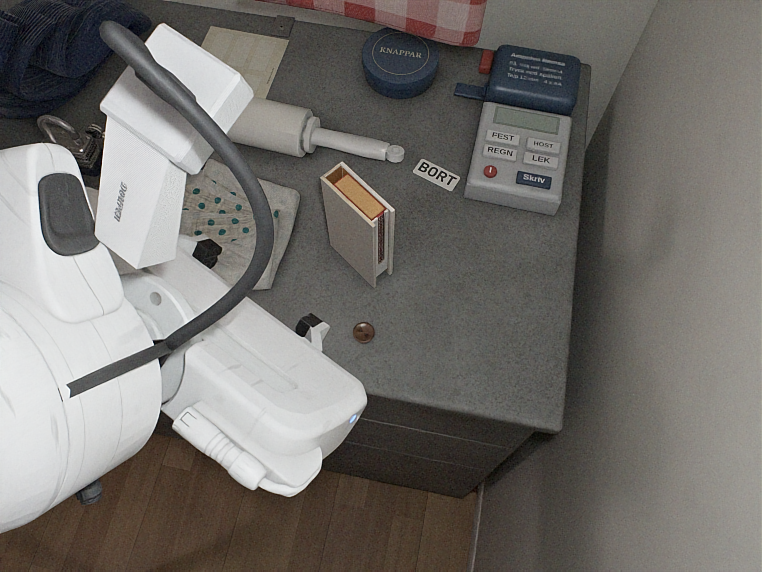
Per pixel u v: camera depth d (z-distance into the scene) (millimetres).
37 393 194
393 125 730
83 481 222
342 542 1334
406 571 1310
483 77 761
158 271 317
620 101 765
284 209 666
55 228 223
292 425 269
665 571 411
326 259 656
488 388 597
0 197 222
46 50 710
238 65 769
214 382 271
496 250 661
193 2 817
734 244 399
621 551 493
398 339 618
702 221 455
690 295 452
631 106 710
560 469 727
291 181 697
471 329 623
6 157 224
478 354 612
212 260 396
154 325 284
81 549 1328
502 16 740
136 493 1376
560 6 712
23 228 217
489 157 672
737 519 337
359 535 1340
